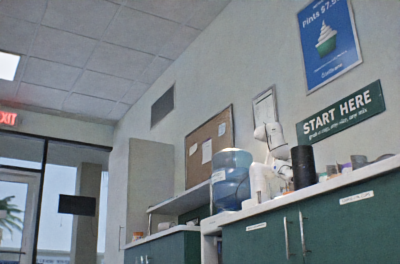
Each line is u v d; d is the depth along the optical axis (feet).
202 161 12.095
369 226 4.644
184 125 13.659
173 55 14.879
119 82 16.534
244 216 6.598
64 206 17.901
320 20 8.740
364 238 4.674
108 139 20.132
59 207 17.781
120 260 12.236
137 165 13.142
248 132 10.435
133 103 18.250
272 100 9.739
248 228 6.589
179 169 13.444
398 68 6.896
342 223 4.988
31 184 17.761
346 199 4.996
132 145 13.289
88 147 19.631
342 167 6.585
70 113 18.991
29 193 17.595
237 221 6.874
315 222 5.375
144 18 12.921
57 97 17.530
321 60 8.524
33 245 16.853
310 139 8.413
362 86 7.517
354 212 4.861
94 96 17.602
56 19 12.803
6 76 15.700
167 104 15.161
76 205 18.174
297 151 5.929
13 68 15.197
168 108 14.963
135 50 14.520
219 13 12.838
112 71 15.754
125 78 16.293
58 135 18.963
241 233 6.730
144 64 15.372
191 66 13.945
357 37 7.746
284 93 9.451
